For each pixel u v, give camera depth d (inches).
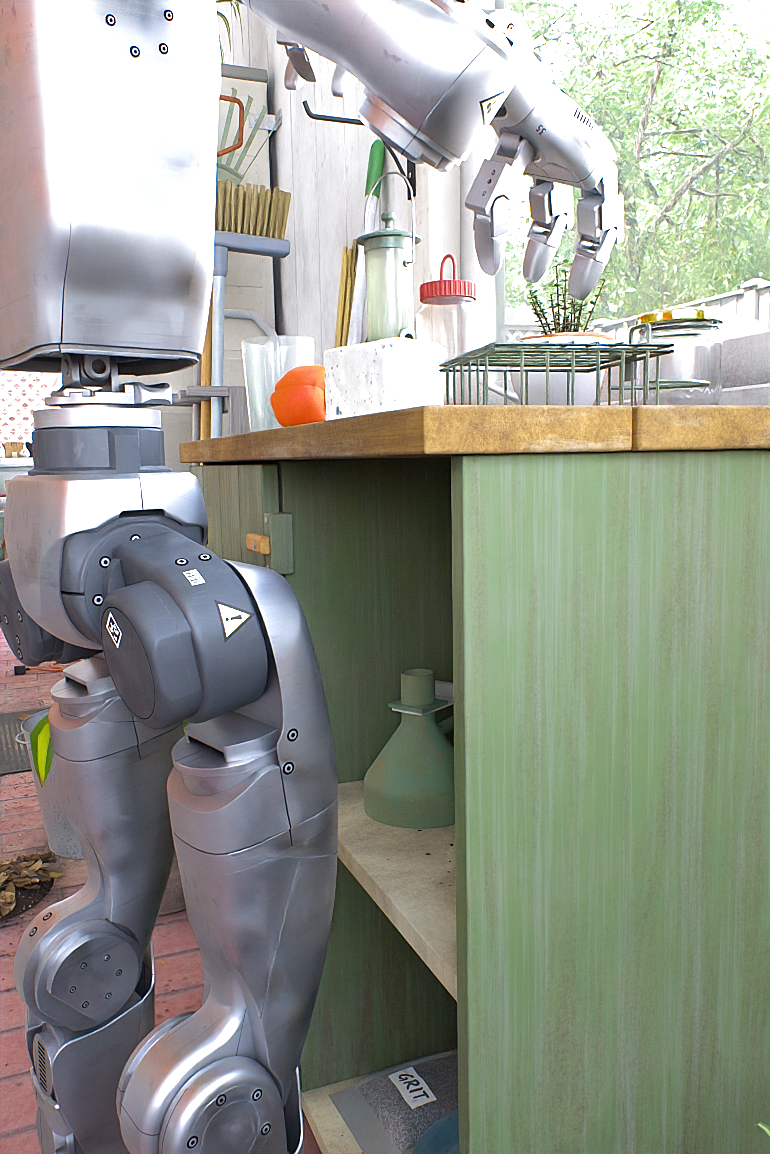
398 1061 40.96
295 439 29.89
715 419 23.17
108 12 20.68
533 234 30.17
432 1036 41.47
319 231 79.46
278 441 31.84
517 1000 23.53
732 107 37.81
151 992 31.57
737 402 33.27
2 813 81.90
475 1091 23.35
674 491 23.67
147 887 30.94
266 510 36.28
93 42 20.56
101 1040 30.46
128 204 21.52
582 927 24.05
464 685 22.06
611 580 23.24
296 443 29.81
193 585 21.29
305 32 18.63
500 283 56.26
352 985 39.71
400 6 17.61
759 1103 27.08
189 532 24.65
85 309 21.99
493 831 22.74
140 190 21.65
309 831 23.21
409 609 38.82
